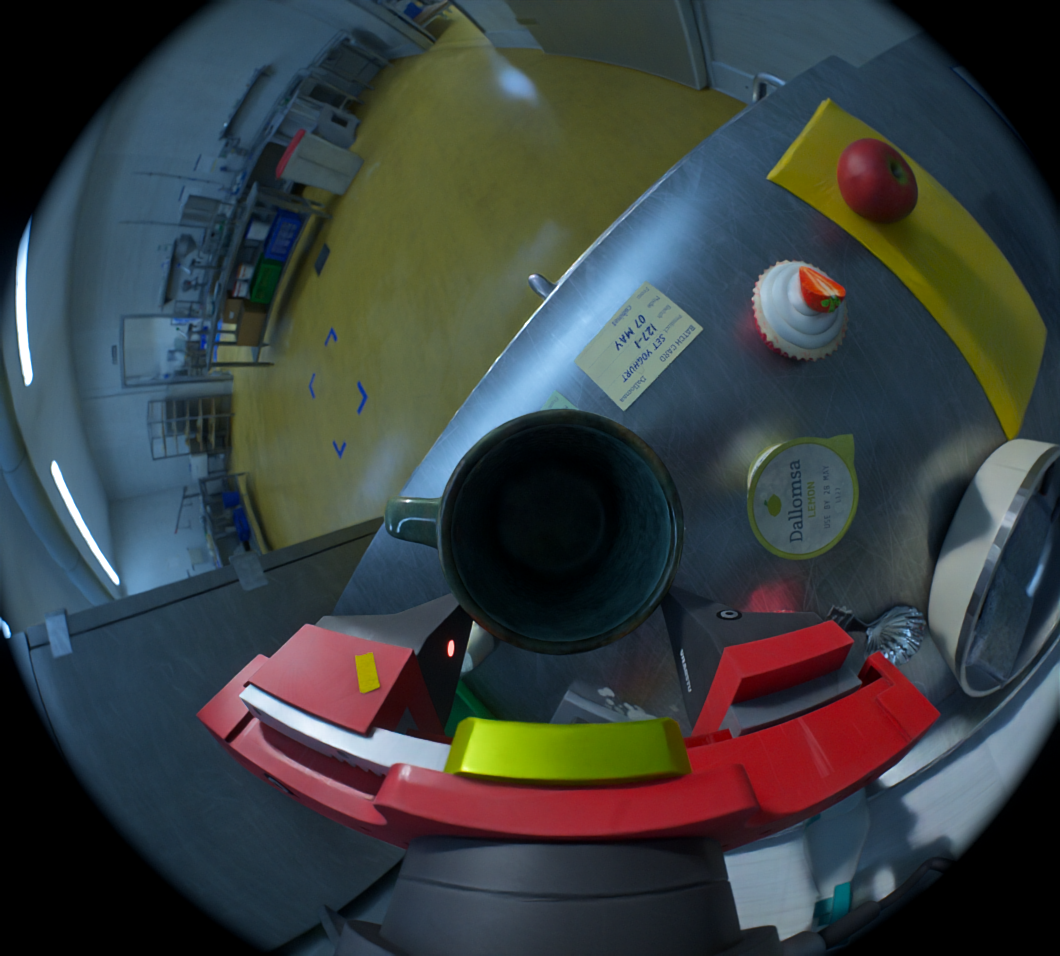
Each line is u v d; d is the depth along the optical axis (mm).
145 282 1450
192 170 1039
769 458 151
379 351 1698
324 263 1999
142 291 1479
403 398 1638
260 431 3046
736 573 225
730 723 52
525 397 287
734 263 193
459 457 331
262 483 3234
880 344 149
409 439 1653
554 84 974
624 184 982
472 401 314
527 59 982
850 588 178
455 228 1356
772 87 465
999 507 68
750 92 569
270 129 1279
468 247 1336
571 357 263
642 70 758
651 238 217
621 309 237
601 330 247
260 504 3443
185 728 239
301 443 2371
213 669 416
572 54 842
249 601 625
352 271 1785
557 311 263
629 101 862
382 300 1649
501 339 1321
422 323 1516
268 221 2331
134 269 1174
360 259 1734
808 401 186
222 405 3952
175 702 262
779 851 126
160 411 2778
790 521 149
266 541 3581
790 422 194
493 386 301
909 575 149
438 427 1543
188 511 3898
